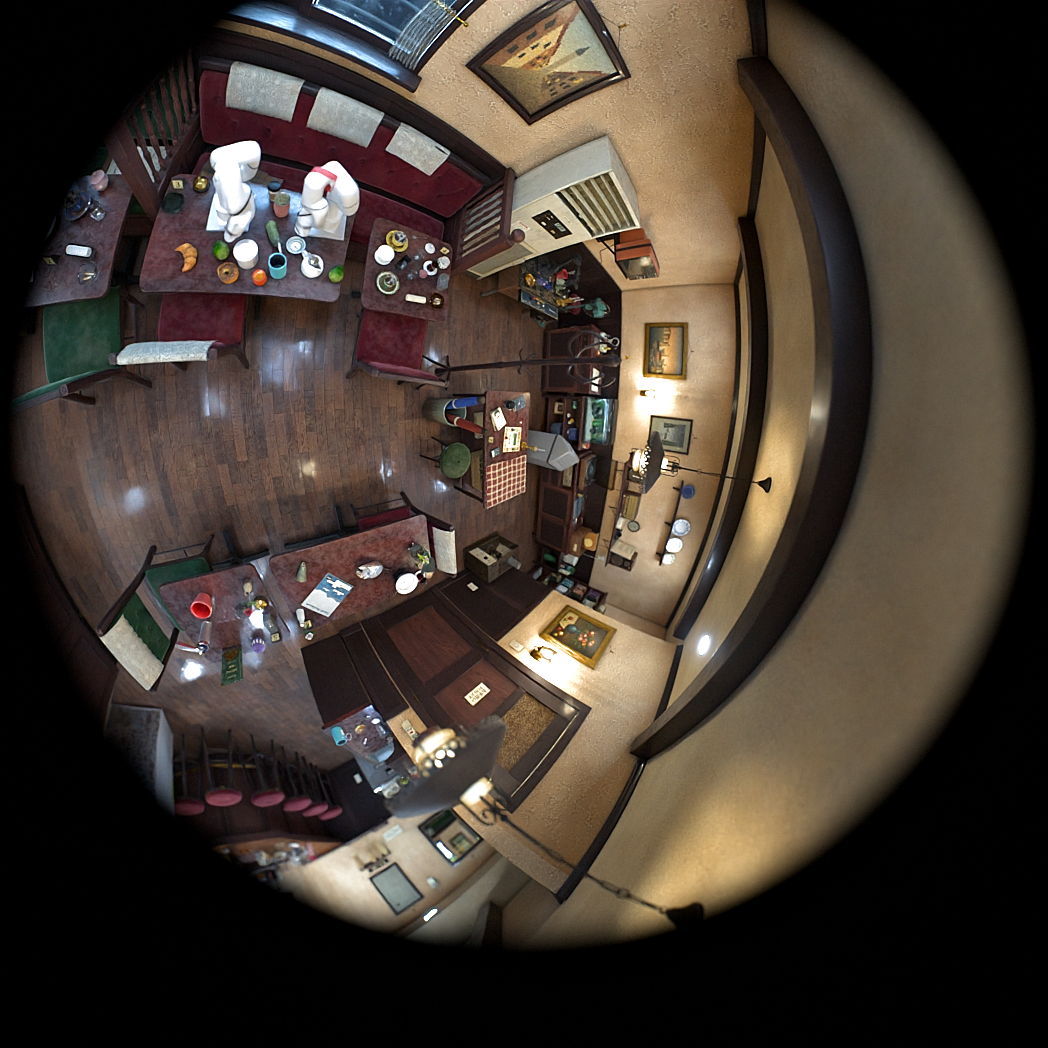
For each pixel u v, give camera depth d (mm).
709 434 2433
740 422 1942
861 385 277
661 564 2909
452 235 1476
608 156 760
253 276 555
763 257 977
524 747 875
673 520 2703
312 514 1422
